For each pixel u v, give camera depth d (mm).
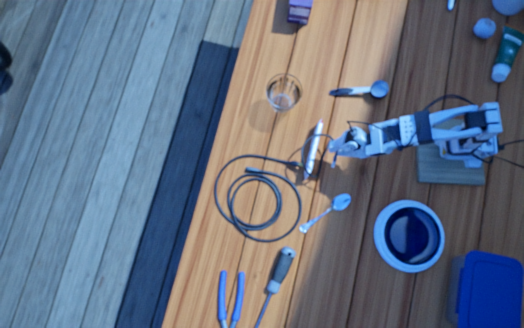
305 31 950
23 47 1753
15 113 1691
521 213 869
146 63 1744
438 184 880
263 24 952
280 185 874
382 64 935
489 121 626
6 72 1731
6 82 1719
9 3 1796
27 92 1711
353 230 857
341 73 932
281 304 825
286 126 902
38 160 1651
